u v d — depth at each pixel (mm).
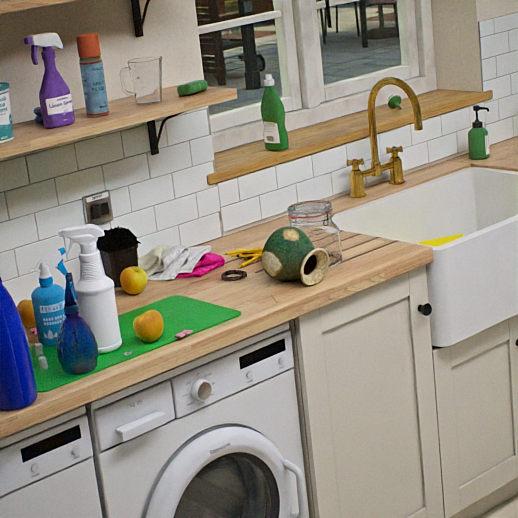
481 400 3724
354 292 3267
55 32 3308
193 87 3373
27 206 3316
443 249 3452
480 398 3719
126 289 3314
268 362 3163
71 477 2826
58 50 3321
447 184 4190
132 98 3442
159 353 2898
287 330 3197
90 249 2874
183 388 2995
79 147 3395
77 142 3391
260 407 3172
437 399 3579
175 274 3416
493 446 3793
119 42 3442
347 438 3370
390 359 3437
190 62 3608
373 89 3984
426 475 3594
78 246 3437
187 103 3308
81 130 3108
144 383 2920
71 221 3411
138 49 3485
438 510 3652
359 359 3357
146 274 3330
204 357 3027
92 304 2881
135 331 2949
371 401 3411
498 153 4389
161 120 3561
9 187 3273
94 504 2878
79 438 2819
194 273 3418
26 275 3343
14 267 3316
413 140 4248
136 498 2955
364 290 3321
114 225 3504
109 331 2907
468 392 3679
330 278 3281
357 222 3938
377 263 3358
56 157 3352
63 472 2809
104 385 2791
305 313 3164
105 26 3405
